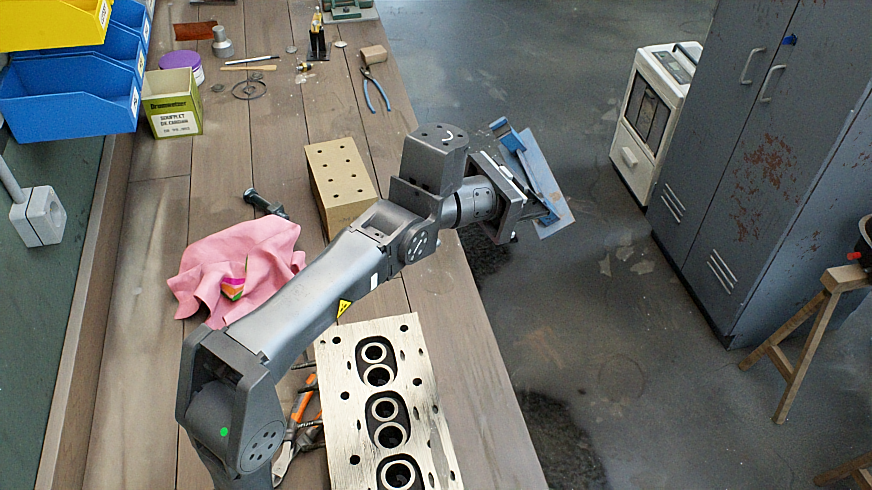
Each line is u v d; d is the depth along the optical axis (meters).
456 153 0.694
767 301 2.004
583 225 2.606
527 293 2.356
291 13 1.974
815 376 2.125
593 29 3.735
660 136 2.416
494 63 3.463
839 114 1.510
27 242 0.946
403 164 0.716
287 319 0.593
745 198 1.889
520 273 2.423
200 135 1.543
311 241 1.303
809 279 1.966
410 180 0.734
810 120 1.600
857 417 2.022
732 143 1.909
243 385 0.540
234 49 1.822
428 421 0.796
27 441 0.863
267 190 1.409
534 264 2.456
